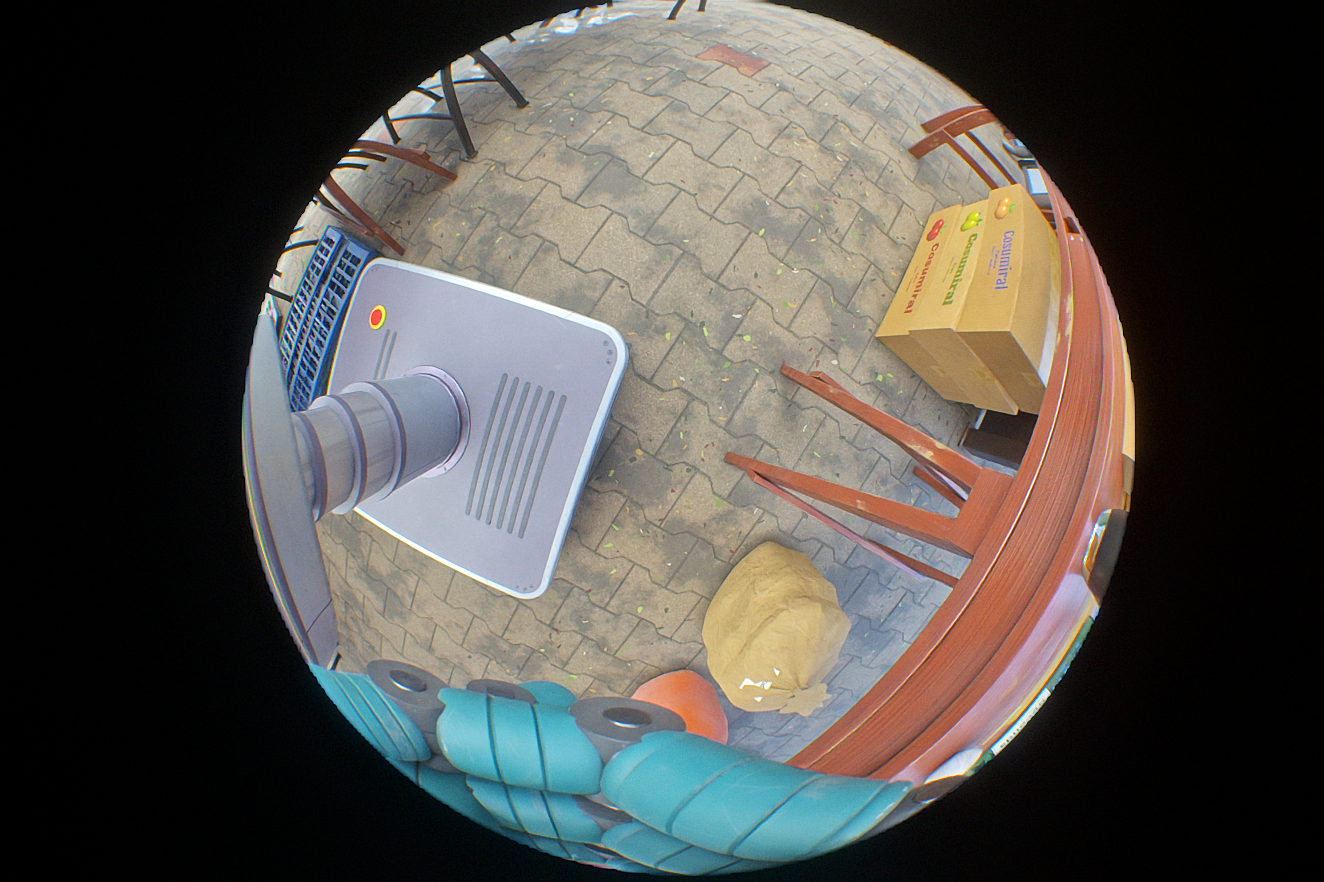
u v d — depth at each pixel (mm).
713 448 1026
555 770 61
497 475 700
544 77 783
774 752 1254
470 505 702
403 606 1002
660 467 1019
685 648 1110
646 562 1054
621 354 694
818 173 939
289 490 142
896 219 981
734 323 985
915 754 150
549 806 62
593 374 694
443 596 1011
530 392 686
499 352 669
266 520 97
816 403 1036
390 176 772
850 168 943
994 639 173
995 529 229
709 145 899
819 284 990
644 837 55
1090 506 133
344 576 960
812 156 928
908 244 996
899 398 1061
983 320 608
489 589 1022
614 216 911
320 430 296
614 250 926
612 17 702
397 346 639
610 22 720
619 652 1091
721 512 1054
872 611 1166
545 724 70
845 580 1132
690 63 829
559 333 677
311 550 158
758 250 961
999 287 576
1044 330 538
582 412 702
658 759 63
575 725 73
